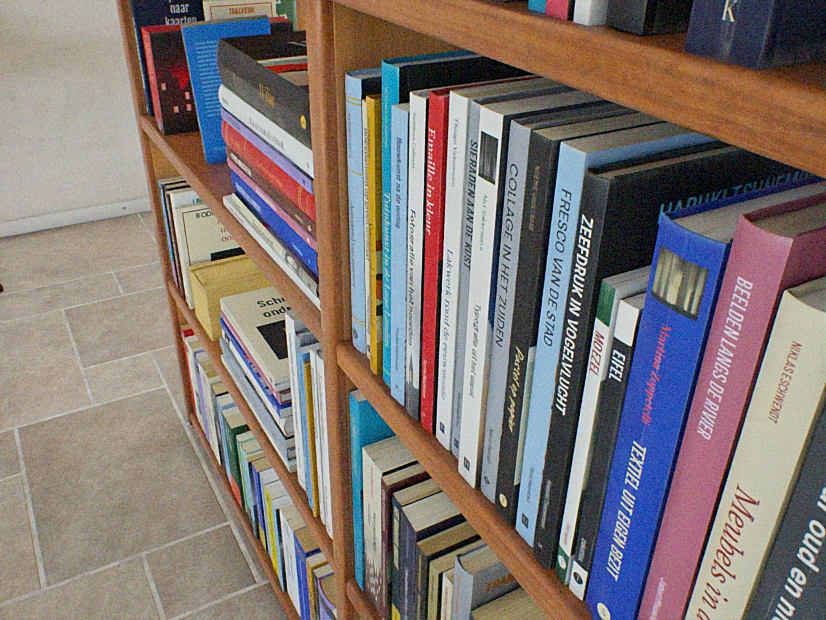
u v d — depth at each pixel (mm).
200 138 1214
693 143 399
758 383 308
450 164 478
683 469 356
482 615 603
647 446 374
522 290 435
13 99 2359
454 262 503
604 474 414
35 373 1861
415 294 555
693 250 318
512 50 377
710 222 334
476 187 449
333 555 907
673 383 349
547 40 352
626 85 316
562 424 428
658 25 321
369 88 574
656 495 380
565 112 424
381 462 733
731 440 329
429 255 522
